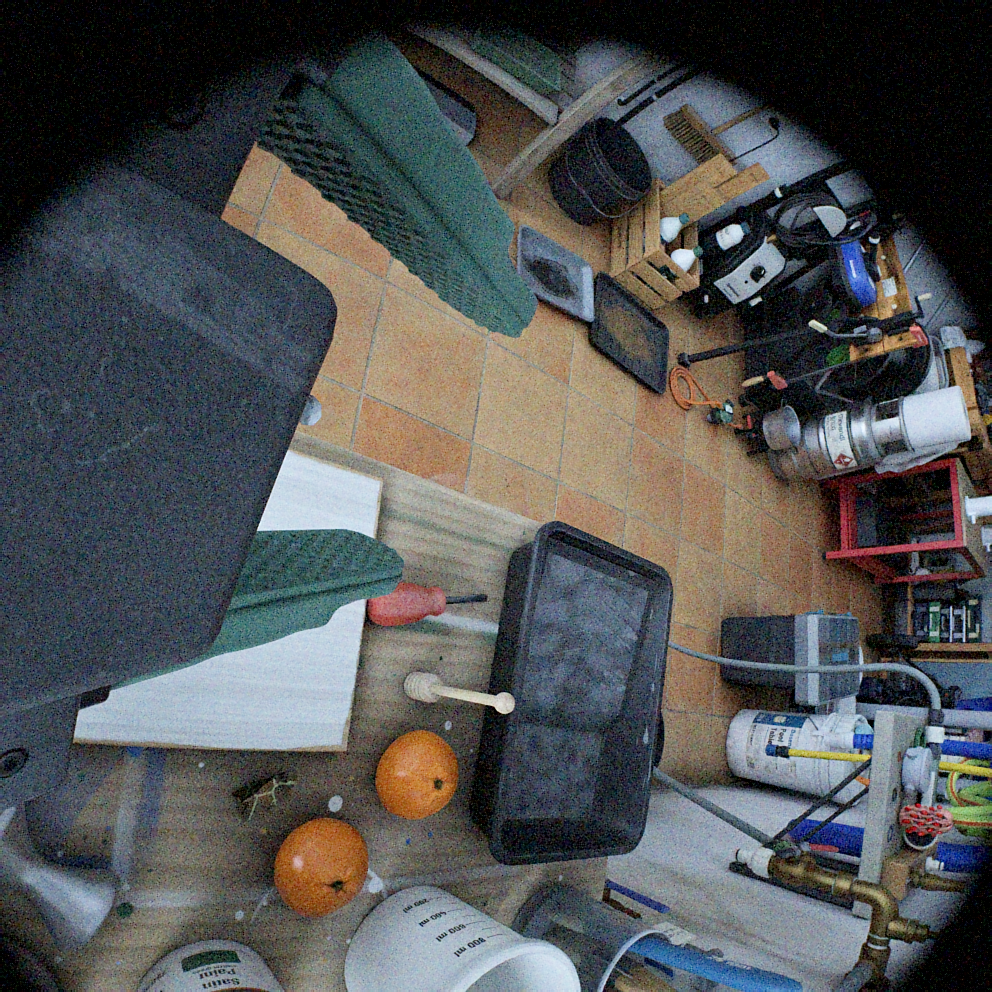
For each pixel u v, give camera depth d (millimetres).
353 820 348
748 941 625
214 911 293
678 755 1835
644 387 1811
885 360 1804
